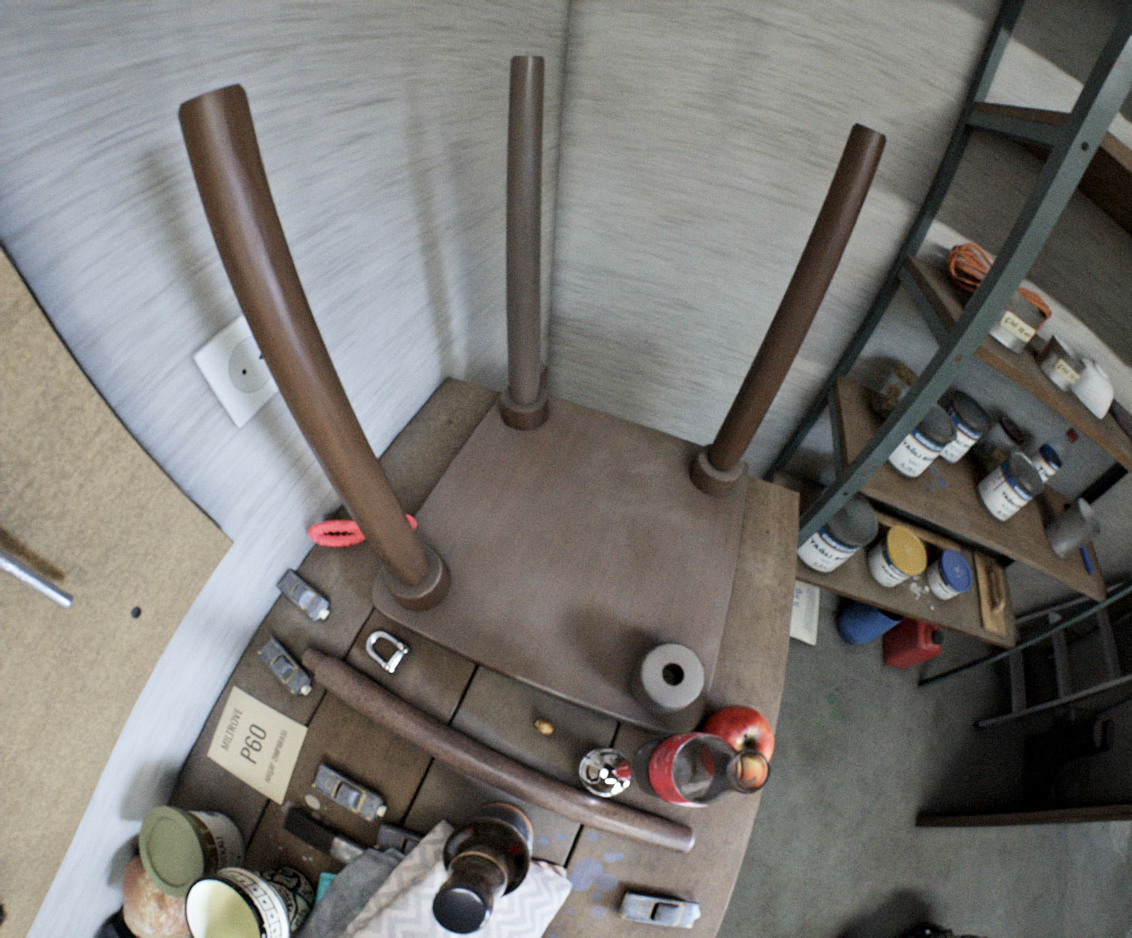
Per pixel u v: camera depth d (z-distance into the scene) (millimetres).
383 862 237
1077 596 879
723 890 263
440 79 333
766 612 445
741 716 320
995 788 843
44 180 75
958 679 1147
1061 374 358
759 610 446
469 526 456
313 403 187
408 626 382
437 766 326
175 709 262
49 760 104
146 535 202
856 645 1252
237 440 304
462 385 631
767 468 1135
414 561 345
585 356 1080
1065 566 546
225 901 156
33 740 95
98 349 153
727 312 838
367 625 400
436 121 368
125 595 186
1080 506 534
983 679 1134
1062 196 192
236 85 75
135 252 154
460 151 435
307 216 285
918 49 299
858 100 418
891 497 621
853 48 353
